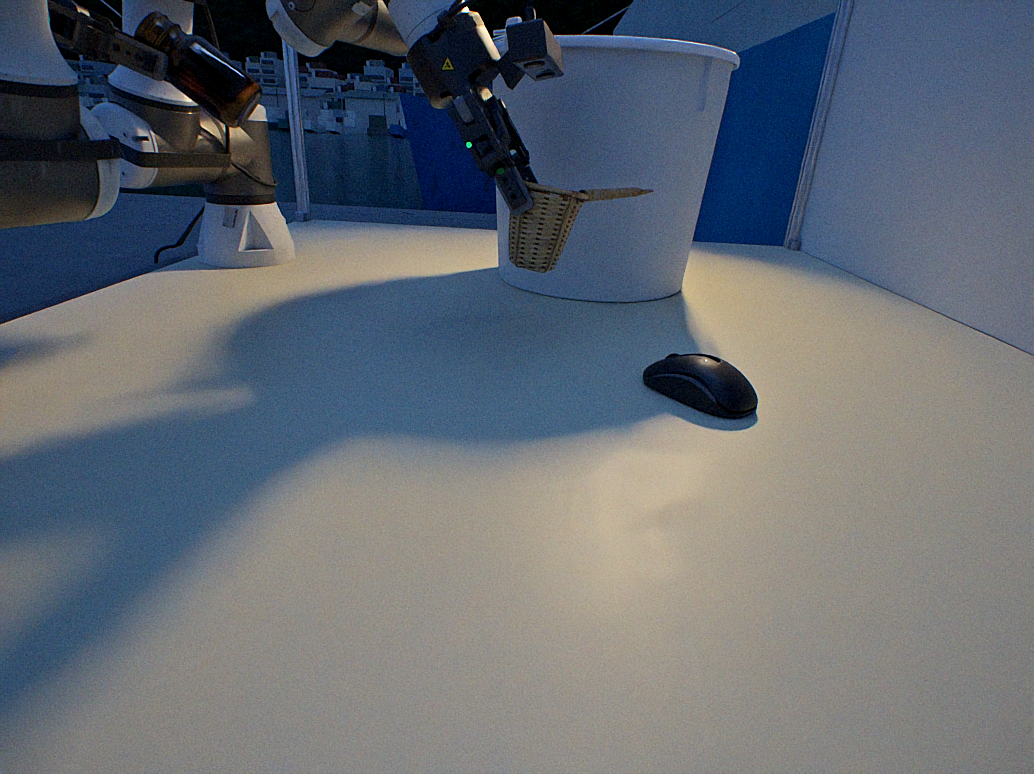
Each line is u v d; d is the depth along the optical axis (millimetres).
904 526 320
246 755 187
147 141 634
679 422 425
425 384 465
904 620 256
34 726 192
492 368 504
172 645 224
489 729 199
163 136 650
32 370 452
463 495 326
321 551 278
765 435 413
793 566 285
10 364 460
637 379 497
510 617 246
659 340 597
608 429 409
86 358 479
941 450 405
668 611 254
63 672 211
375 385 458
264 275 764
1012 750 202
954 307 732
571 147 650
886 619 256
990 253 679
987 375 550
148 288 679
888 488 356
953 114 755
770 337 626
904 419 449
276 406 416
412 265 864
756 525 314
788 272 958
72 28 433
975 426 444
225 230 782
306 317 609
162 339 528
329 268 819
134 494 312
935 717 212
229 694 206
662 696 215
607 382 488
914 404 477
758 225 1658
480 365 509
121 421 385
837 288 865
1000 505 344
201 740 191
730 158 1941
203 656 220
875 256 909
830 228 1053
